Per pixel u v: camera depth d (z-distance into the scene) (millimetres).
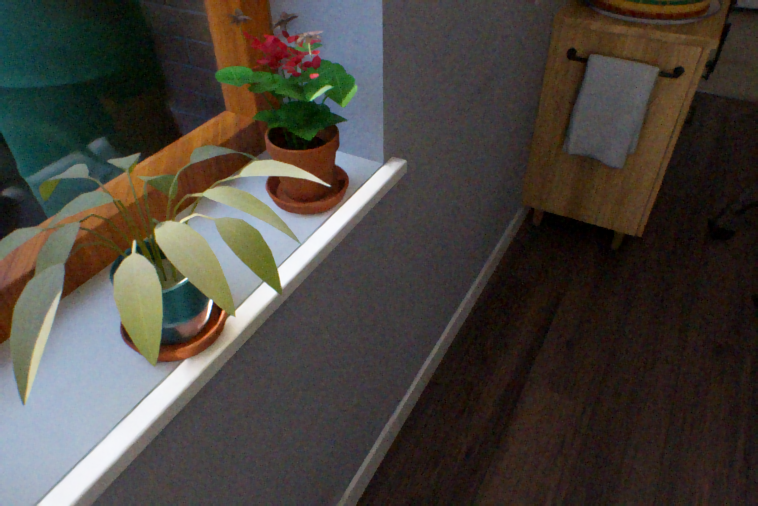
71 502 508
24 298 460
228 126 914
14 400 591
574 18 1643
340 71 812
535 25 1520
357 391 1173
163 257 653
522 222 2213
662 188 2391
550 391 1622
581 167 1908
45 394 596
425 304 1419
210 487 769
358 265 977
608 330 1794
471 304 1843
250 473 861
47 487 519
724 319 1824
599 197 1940
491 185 1641
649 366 1685
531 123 1860
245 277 730
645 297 1903
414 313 1359
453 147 1231
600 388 1628
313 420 1014
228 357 655
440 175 1213
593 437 1509
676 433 1516
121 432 561
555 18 1666
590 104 1702
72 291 715
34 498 511
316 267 843
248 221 821
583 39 1671
